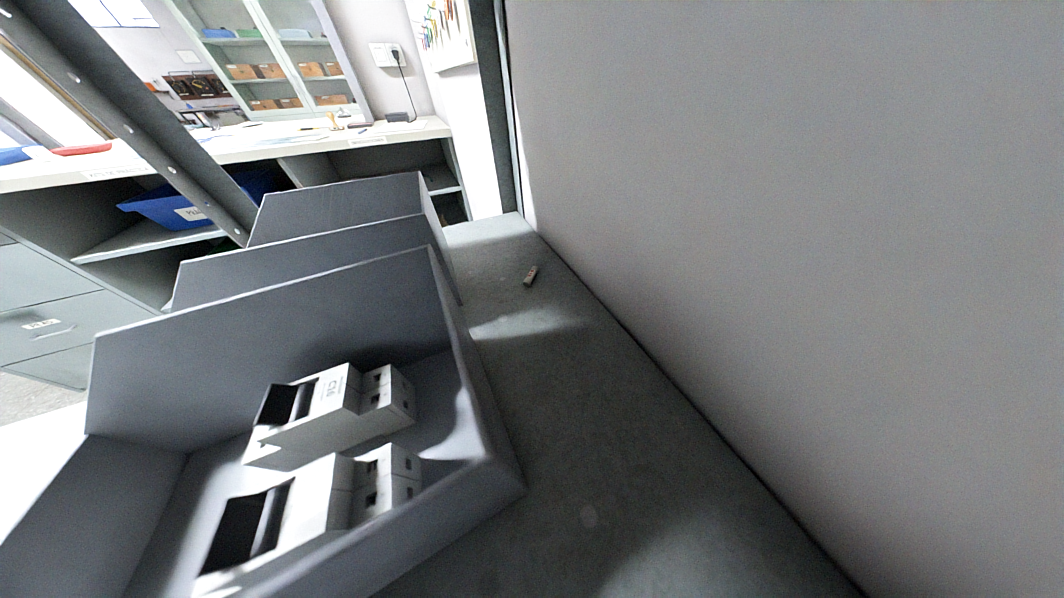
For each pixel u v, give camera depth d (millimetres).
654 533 143
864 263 90
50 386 1129
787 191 104
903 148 74
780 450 146
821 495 132
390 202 307
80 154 843
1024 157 58
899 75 70
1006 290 66
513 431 187
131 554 128
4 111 811
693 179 142
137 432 143
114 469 134
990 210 64
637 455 174
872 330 94
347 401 146
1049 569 72
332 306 156
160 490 148
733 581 128
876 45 72
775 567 131
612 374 223
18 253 721
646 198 180
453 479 68
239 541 94
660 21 127
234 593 99
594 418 194
